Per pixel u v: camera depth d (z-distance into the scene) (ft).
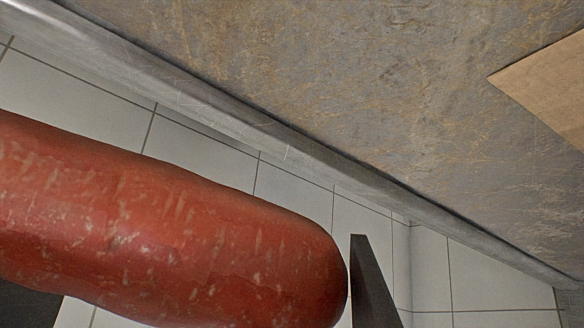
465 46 0.483
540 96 0.546
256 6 0.461
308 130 0.704
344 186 0.836
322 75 0.561
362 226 2.094
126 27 0.515
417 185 0.872
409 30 0.470
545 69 0.493
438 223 0.987
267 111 0.672
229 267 0.288
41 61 1.258
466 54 0.495
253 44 0.519
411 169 0.803
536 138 0.651
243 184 1.651
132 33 0.524
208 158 1.573
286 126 0.700
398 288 2.144
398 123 0.654
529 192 0.845
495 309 1.838
